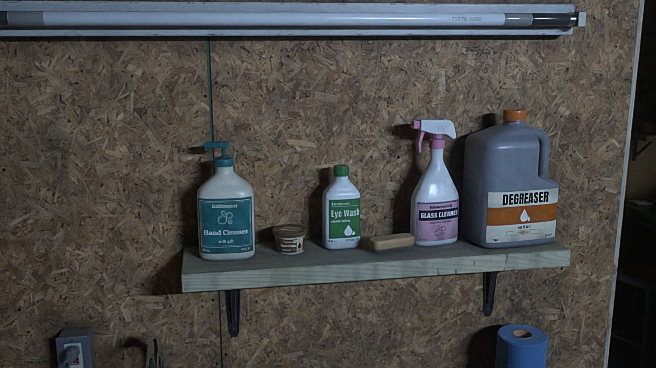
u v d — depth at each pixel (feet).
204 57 4.321
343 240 4.478
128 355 4.672
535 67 4.748
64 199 4.359
